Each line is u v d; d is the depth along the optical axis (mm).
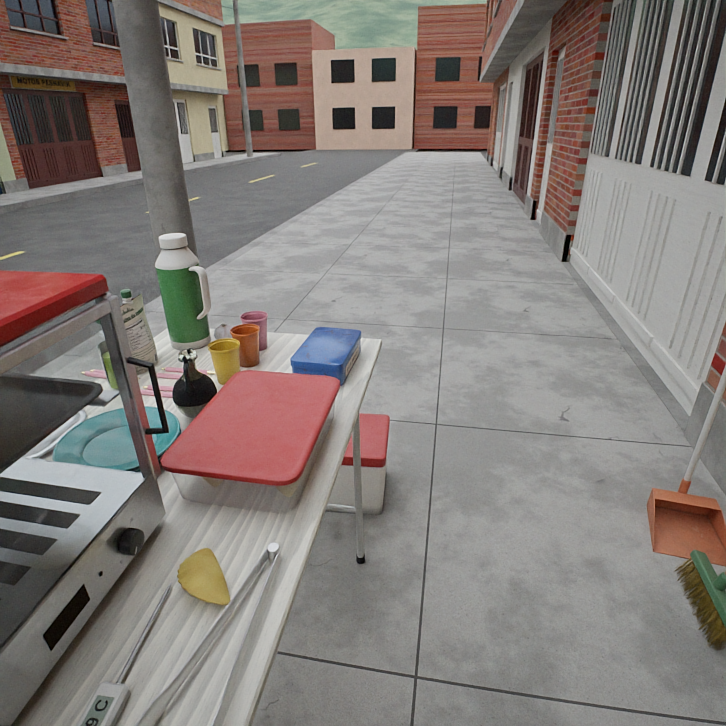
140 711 450
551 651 1294
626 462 2016
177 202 3321
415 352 3010
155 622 535
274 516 682
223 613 523
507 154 10652
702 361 2206
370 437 1752
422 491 1880
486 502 1819
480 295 3974
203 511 692
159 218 3335
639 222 3107
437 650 1305
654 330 2781
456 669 1257
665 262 2692
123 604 555
